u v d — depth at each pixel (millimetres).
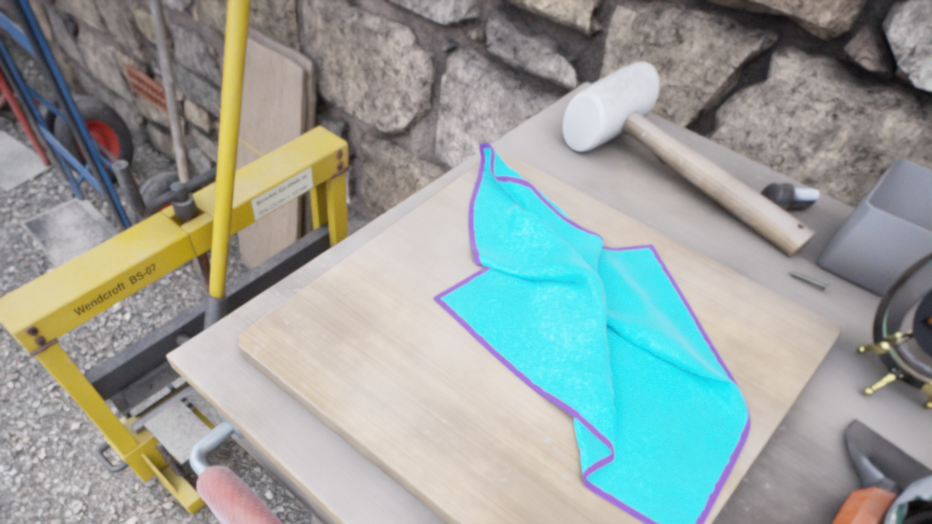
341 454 430
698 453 414
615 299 482
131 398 1060
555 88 832
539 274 482
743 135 680
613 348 461
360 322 472
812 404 462
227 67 678
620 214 546
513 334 467
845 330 502
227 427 504
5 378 1456
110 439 1079
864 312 513
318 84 1157
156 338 1030
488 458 410
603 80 580
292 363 449
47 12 1881
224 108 711
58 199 1798
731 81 672
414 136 1081
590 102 572
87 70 1957
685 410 433
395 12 936
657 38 678
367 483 419
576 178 601
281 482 530
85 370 1474
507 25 793
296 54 1107
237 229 956
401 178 1167
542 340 464
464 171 603
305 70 1105
